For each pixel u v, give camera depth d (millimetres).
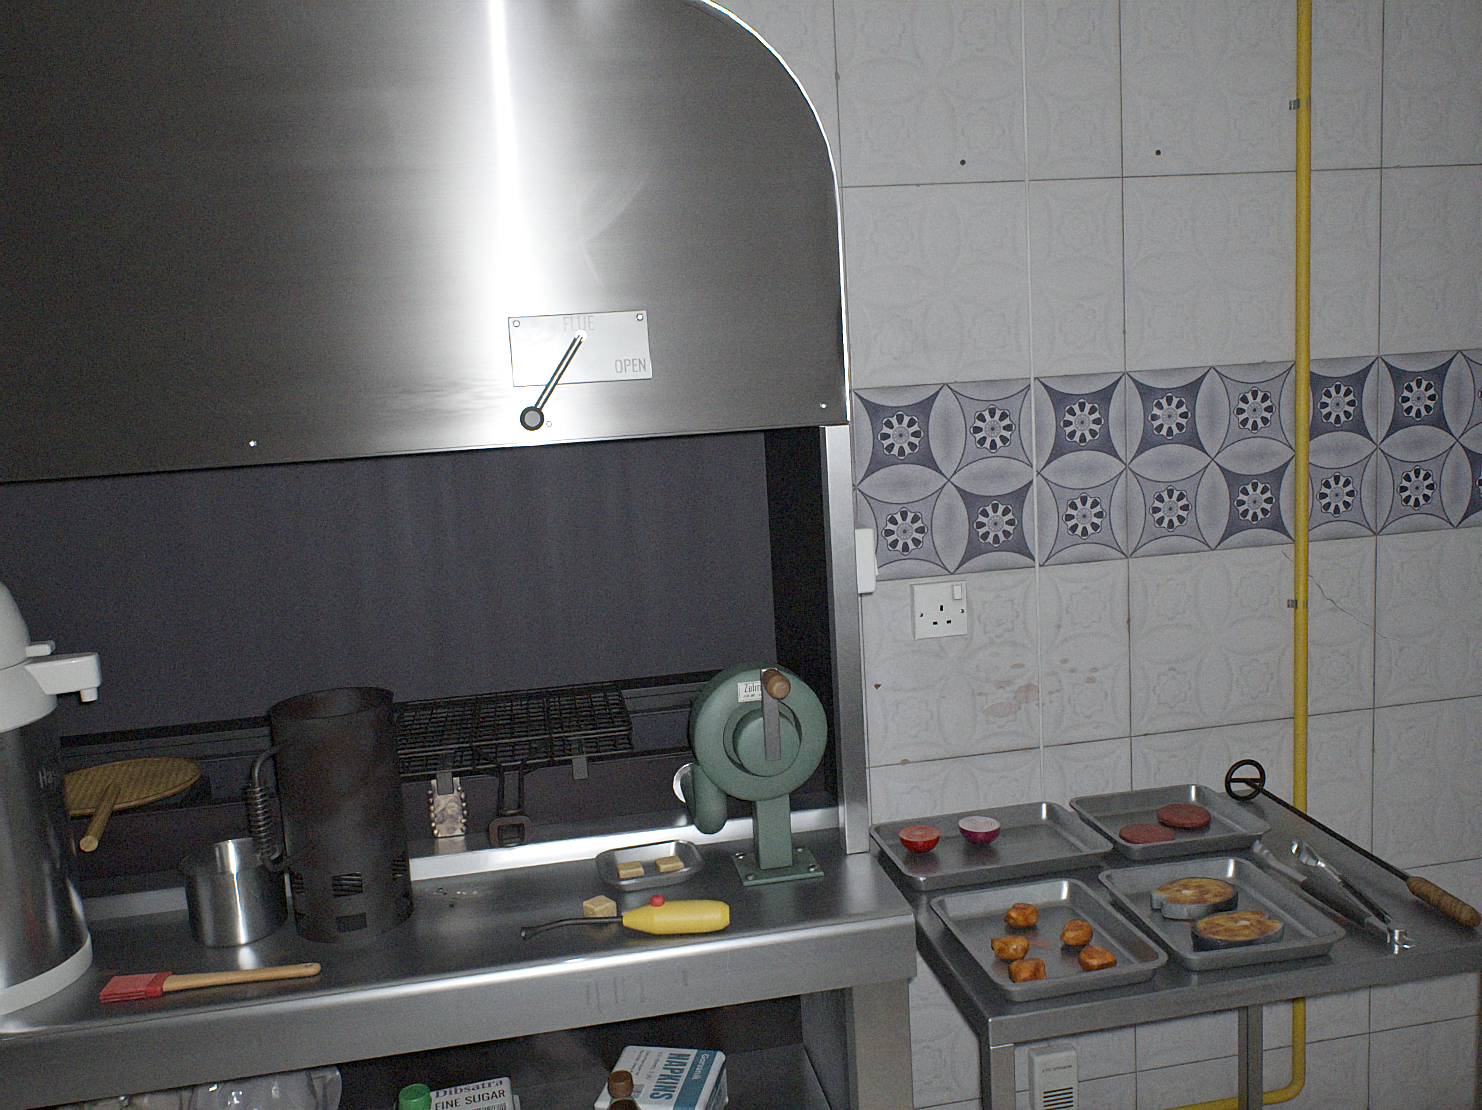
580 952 1267
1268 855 1711
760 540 1860
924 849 1831
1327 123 1955
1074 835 1867
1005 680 1981
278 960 1289
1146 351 1951
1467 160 2007
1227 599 2033
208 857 1393
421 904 1408
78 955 1279
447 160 1295
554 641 1824
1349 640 2084
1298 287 1963
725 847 1523
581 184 1322
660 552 1835
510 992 1246
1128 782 2045
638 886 1403
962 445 1917
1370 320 2014
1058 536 1965
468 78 1288
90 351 1258
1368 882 1668
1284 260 1973
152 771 1608
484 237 1312
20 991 1217
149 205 1250
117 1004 1215
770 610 1877
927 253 1867
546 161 1313
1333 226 1980
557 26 1297
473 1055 1868
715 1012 1929
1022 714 1994
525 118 1303
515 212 1314
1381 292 2011
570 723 1697
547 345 1319
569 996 1258
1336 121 1958
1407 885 1616
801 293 1379
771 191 1359
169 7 1229
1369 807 2134
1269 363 1991
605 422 1360
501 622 1807
